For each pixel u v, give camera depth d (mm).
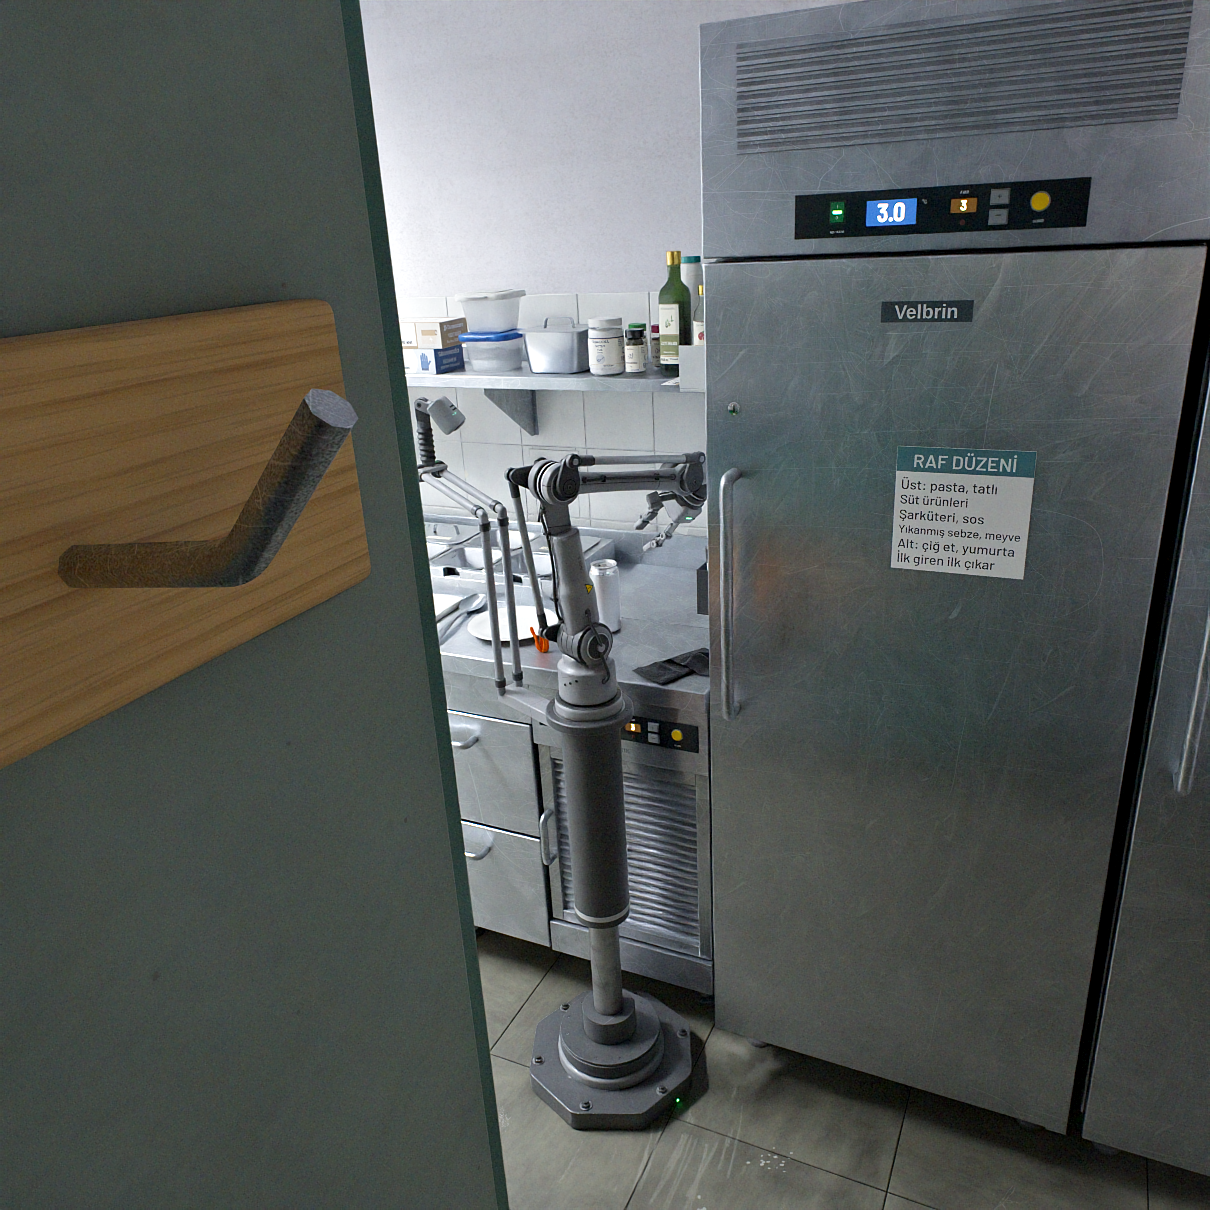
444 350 2523
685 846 2168
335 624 229
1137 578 1467
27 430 144
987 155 1361
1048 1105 1858
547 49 2355
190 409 170
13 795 162
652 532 2649
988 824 1709
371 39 2537
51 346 147
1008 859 1716
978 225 1394
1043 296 1389
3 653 145
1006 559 1536
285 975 227
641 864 2230
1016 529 1514
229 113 185
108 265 166
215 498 177
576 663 1835
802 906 1939
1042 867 1694
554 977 2514
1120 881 1712
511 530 2789
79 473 153
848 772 1790
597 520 2754
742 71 1454
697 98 2250
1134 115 1272
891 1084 2154
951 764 1699
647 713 2047
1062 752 1608
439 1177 301
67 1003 176
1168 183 1286
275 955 223
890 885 1836
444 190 2599
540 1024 2304
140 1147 194
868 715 1733
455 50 2453
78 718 157
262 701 210
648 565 2677
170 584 142
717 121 1496
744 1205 1910
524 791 2269
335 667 231
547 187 2476
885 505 1589
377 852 254
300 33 199
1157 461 1401
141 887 187
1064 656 1553
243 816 209
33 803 165
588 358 2425
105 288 166
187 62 176
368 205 232
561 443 2716
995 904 1757
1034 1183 1920
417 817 268
